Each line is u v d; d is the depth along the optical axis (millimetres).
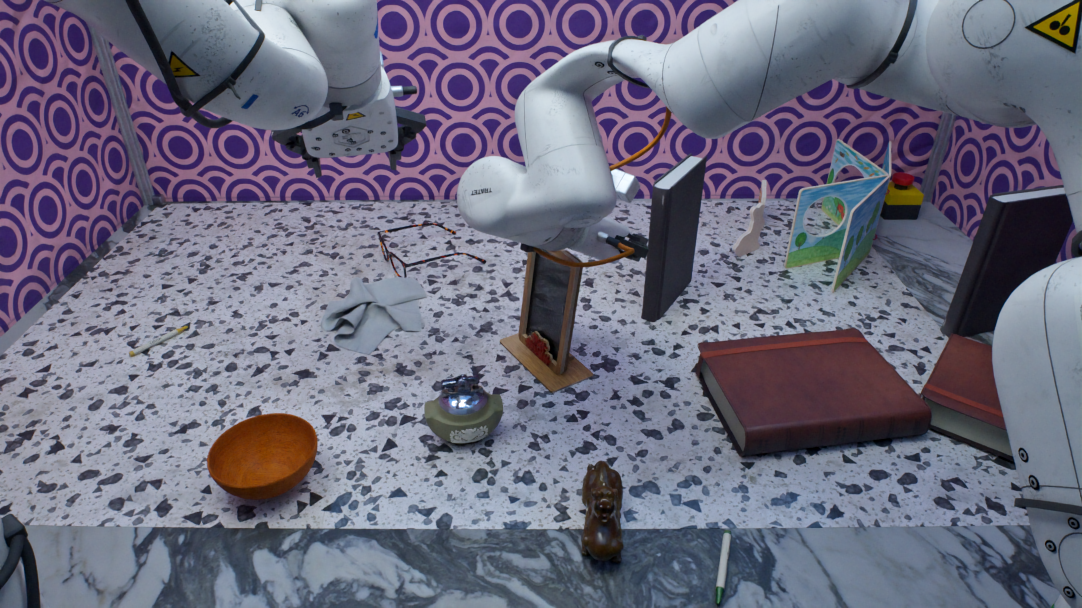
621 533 733
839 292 1181
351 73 654
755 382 913
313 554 747
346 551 750
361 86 679
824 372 929
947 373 924
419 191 1497
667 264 1071
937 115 1403
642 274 1235
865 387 902
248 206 1485
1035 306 366
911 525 771
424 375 1001
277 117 568
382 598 702
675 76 543
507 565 734
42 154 1182
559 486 825
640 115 1408
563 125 638
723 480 831
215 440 892
